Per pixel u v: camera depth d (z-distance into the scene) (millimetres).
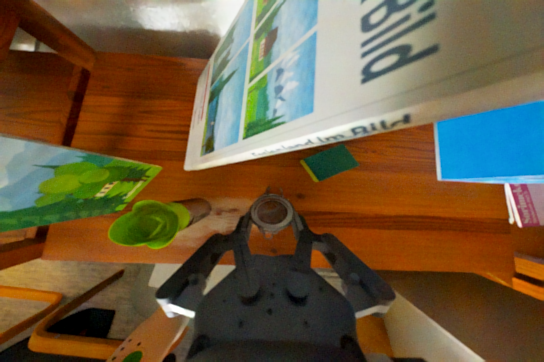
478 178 211
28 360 420
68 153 127
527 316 495
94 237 226
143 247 227
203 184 243
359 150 261
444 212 253
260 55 106
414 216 250
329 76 60
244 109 112
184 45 324
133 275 788
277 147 81
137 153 245
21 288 752
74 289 768
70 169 136
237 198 242
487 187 262
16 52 270
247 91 112
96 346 441
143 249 226
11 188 113
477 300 574
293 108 73
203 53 342
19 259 200
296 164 254
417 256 241
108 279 704
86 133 246
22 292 738
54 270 776
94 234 226
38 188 127
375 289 78
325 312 69
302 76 71
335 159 233
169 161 245
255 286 75
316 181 243
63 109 260
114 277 731
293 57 78
